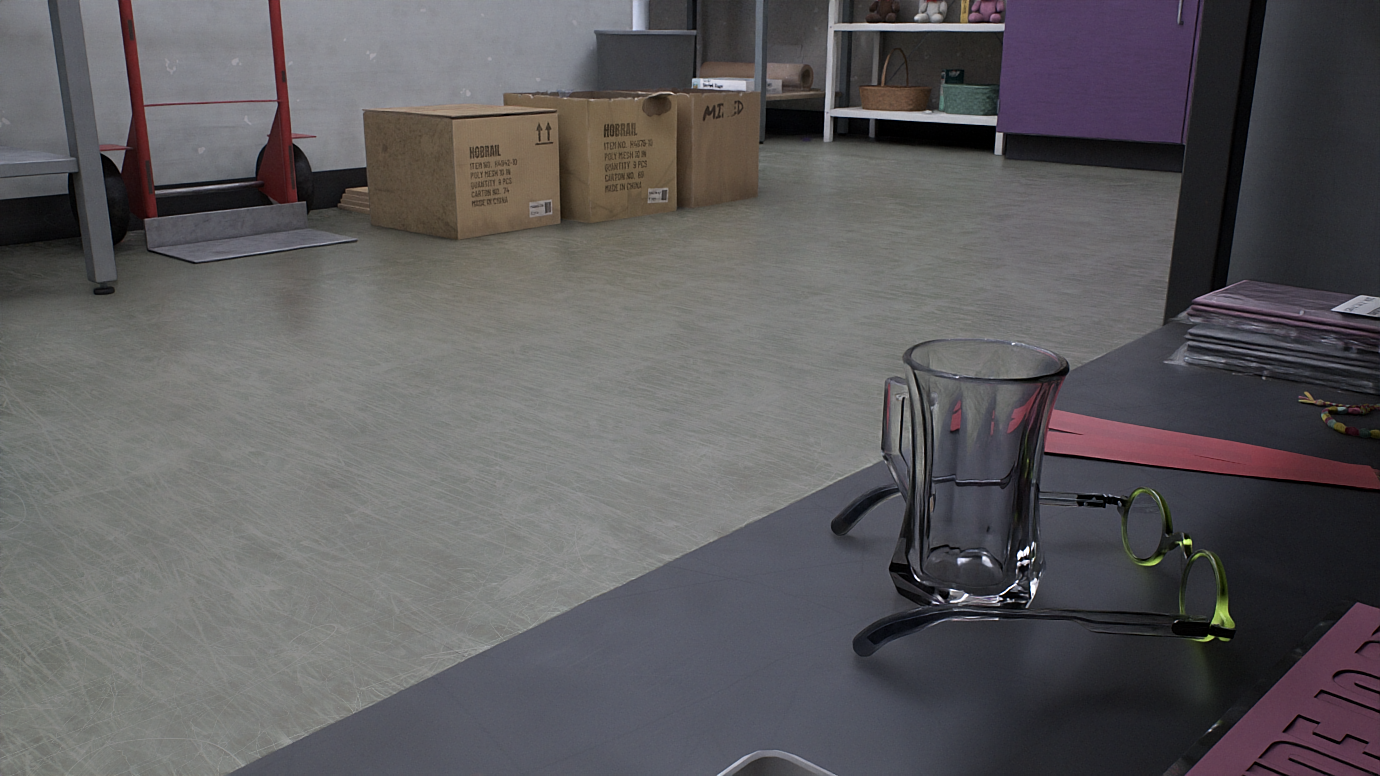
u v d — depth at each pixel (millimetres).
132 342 1755
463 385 1556
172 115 2742
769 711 414
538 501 1172
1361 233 982
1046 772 381
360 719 407
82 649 885
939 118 4806
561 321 1906
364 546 1066
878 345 1775
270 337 1791
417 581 999
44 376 1580
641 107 2937
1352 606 494
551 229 2801
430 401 1487
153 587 984
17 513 1132
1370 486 622
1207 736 401
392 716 409
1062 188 3646
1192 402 770
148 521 1116
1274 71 999
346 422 1404
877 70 5363
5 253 2443
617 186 2939
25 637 902
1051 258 2487
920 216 3053
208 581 996
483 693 424
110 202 2437
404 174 2718
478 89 3392
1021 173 4040
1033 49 4288
